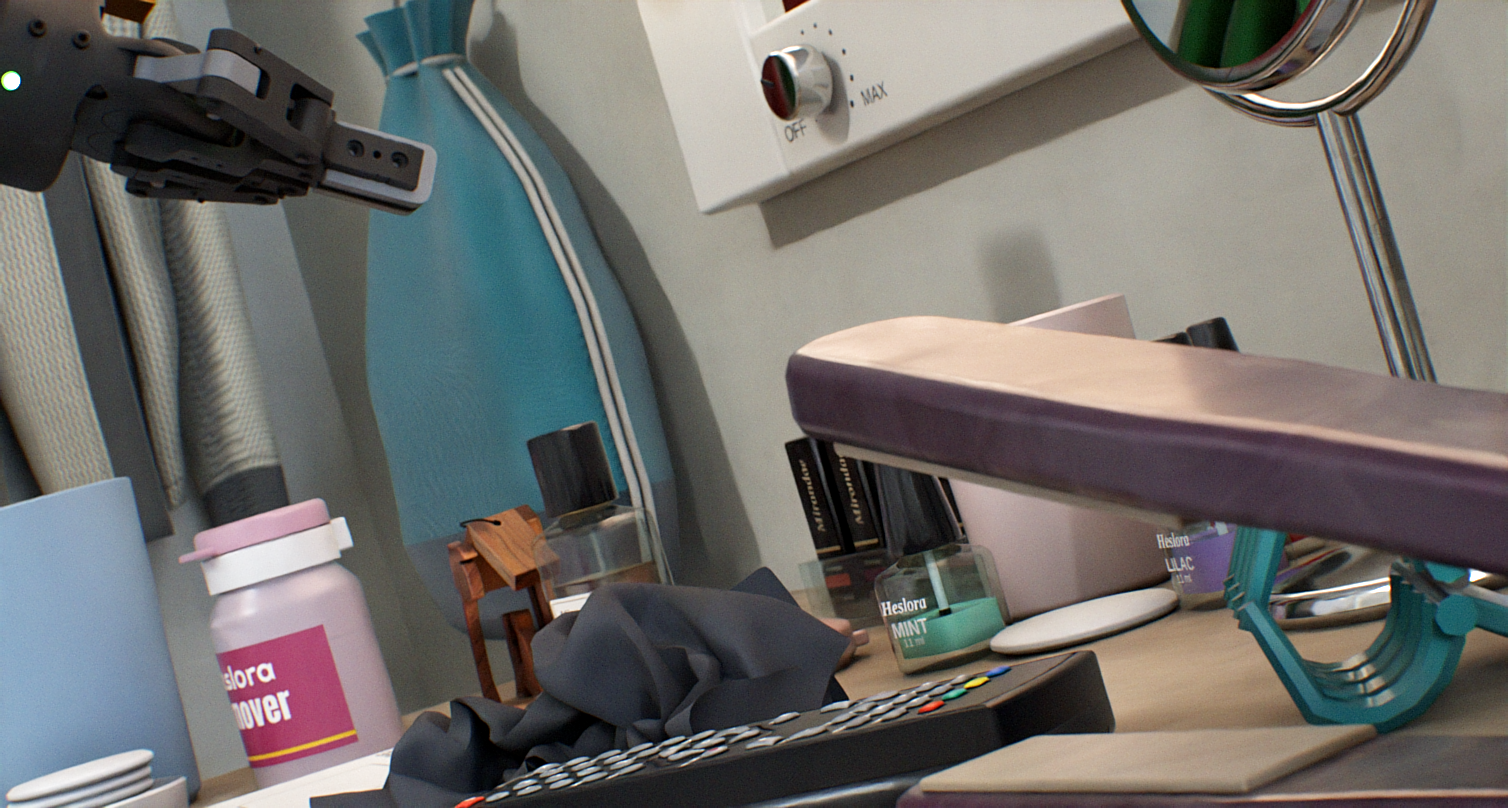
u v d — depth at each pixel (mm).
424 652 1806
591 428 984
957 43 1022
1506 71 830
